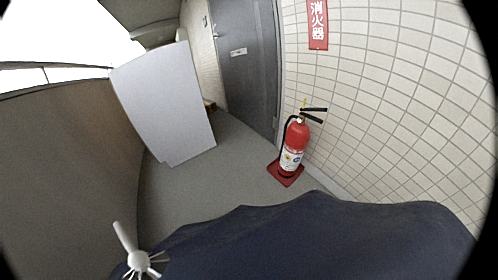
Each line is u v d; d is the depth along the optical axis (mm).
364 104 214
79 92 216
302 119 400
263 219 247
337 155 398
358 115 251
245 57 687
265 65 581
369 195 236
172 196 621
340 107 315
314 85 384
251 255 104
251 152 870
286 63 450
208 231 205
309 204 241
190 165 840
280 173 646
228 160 838
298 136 427
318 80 354
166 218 489
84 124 270
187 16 1117
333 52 231
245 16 444
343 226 106
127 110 447
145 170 835
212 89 1646
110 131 547
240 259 97
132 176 671
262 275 64
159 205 559
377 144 197
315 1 142
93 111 363
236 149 921
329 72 291
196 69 2007
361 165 279
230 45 743
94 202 203
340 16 121
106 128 500
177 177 752
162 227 437
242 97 1003
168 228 438
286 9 251
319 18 183
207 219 498
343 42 176
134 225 394
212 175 744
